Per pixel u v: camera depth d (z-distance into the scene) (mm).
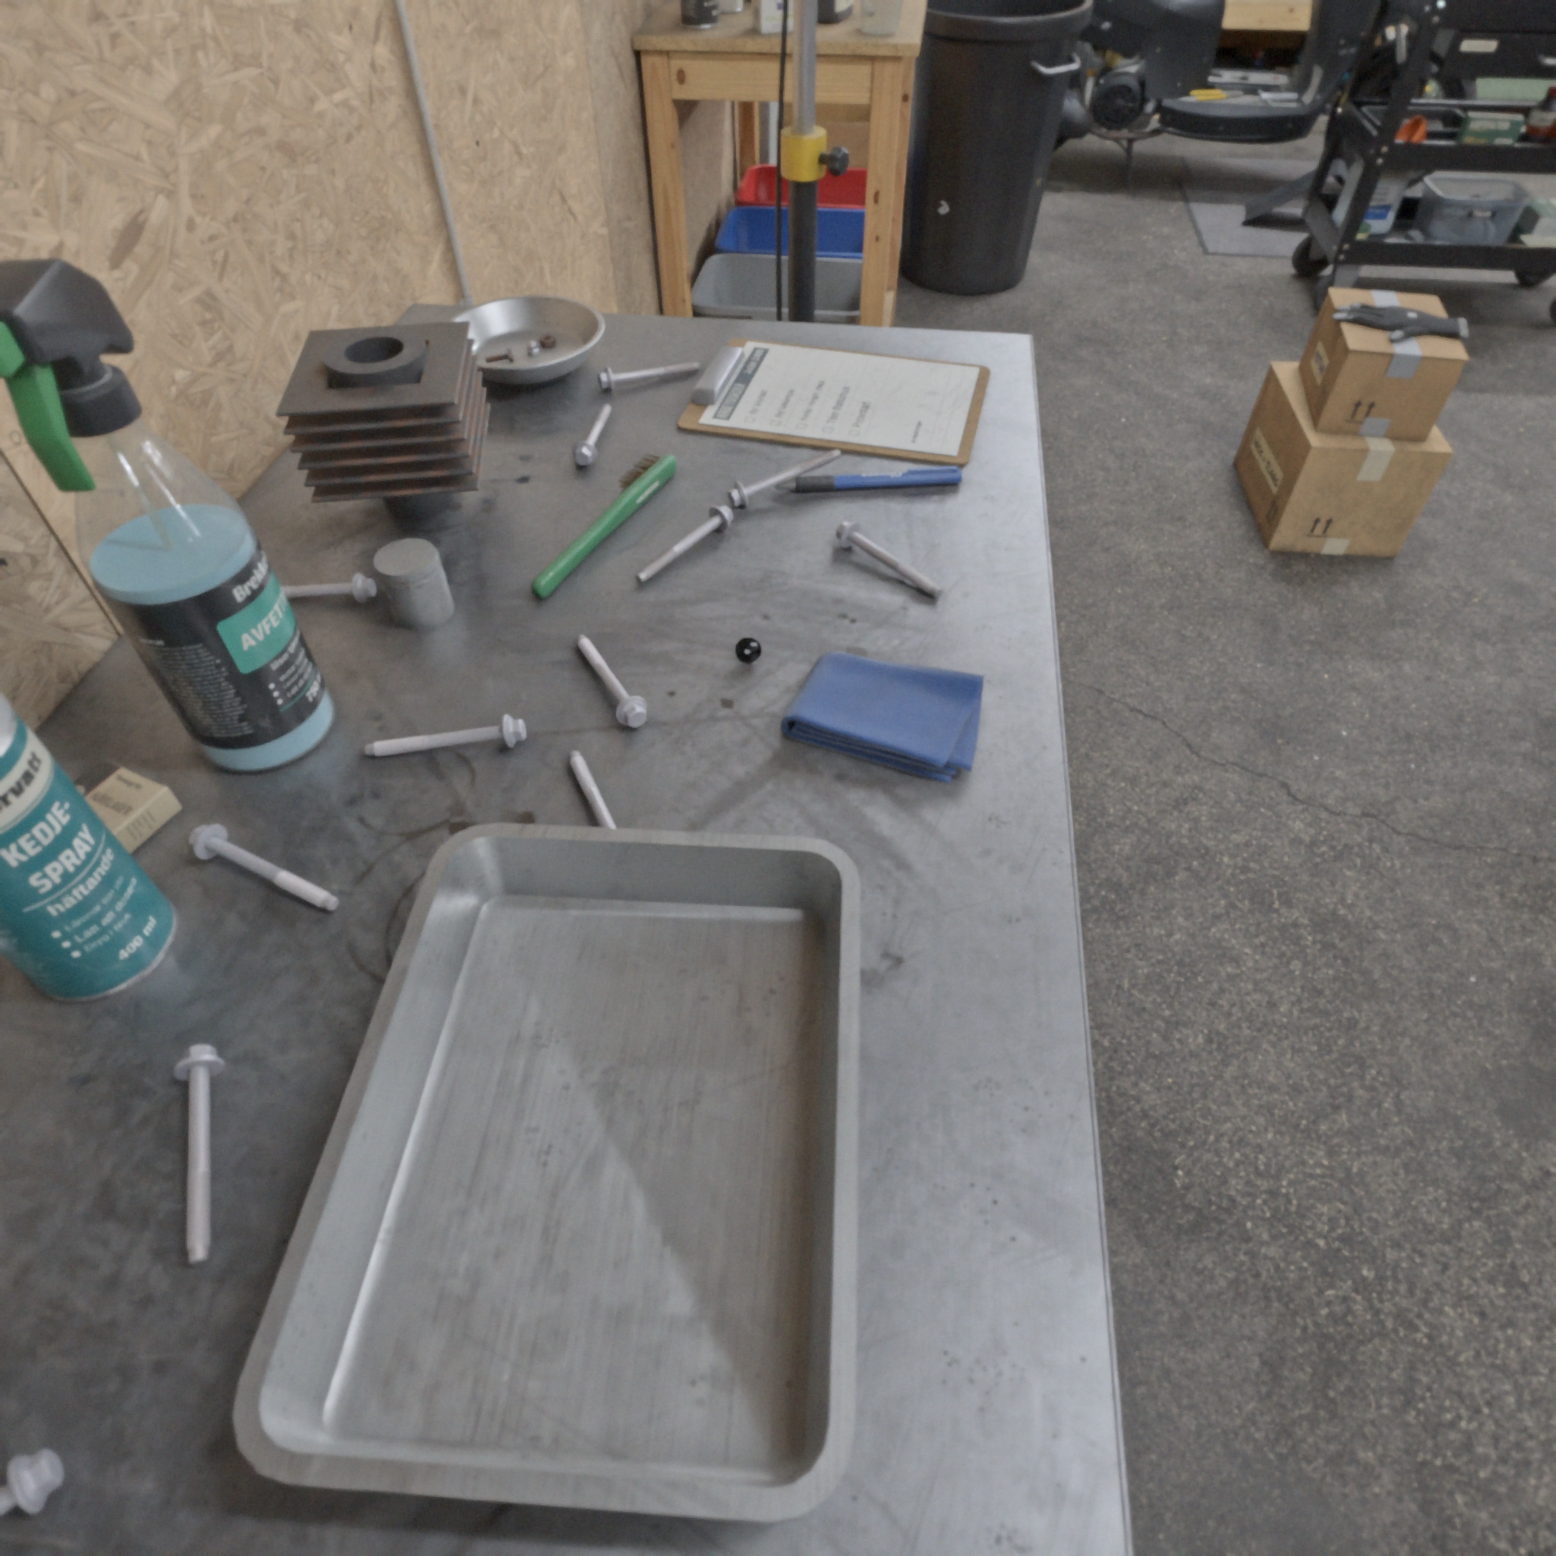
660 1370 361
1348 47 3150
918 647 630
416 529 721
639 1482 305
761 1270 383
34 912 419
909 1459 346
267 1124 427
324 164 820
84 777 537
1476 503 2273
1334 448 1972
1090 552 2160
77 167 582
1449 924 1520
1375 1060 1374
